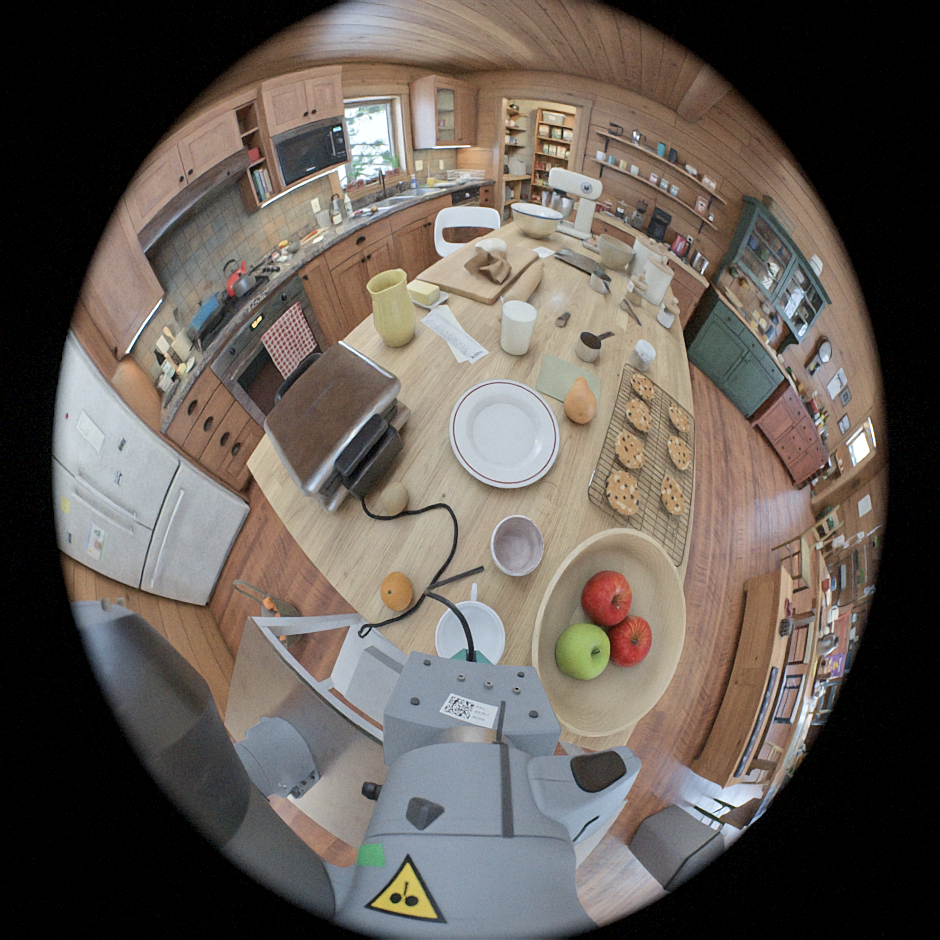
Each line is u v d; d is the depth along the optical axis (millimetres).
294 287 1056
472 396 466
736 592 999
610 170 1284
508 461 428
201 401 769
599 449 445
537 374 519
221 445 996
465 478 421
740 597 972
